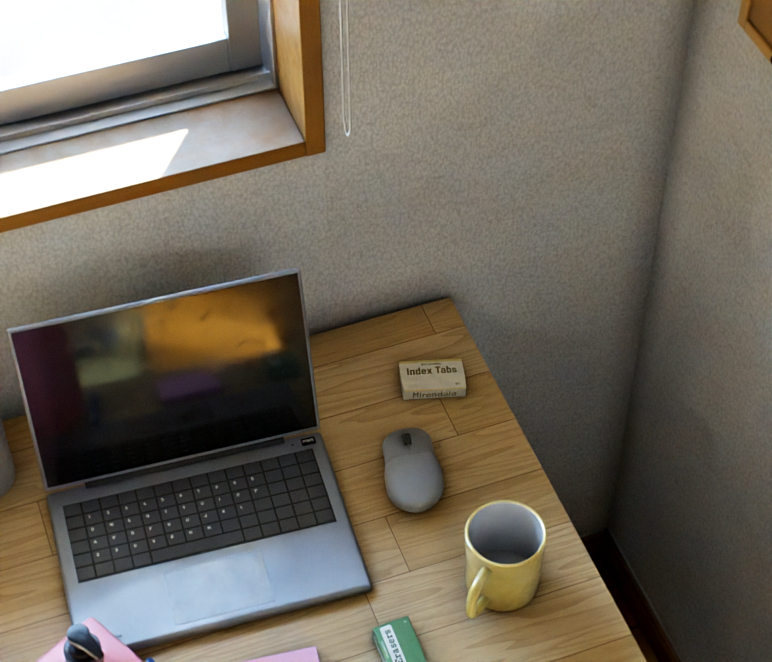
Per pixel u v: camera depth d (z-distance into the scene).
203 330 1.775
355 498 1.843
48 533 1.814
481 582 1.678
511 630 1.733
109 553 1.779
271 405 1.847
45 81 1.766
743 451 2.039
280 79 1.813
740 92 1.801
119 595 1.746
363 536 1.810
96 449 1.815
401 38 1.735
